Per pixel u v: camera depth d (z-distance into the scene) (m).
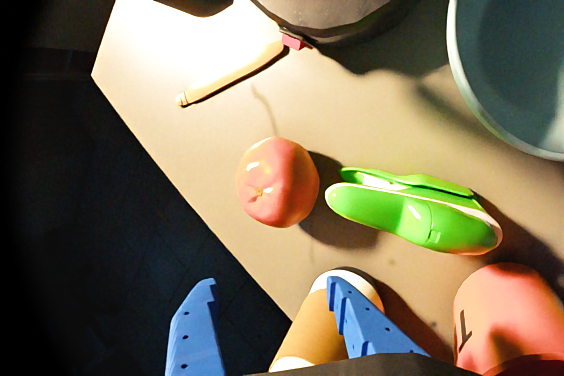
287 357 0.159
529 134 0.158
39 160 1.383
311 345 0.162
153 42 0.276
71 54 1.222
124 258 1.791
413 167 0.209
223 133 0.261
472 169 0.195
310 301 0.200
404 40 0.198
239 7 0.237
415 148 0.206
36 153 1.388
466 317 0.169
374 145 0.216
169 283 1.660
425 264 0.216
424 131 0.202
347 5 0.167
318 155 0.233
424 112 0.201
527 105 0.169
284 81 0.233
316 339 0.166
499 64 0.171
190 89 0.262
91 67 1.387
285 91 0.234
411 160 0.208
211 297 0.090
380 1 0.160
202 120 0.267
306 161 0.204
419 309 0.223
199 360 0.065
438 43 0.191
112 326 2.010
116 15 0.290
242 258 0.275
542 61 0.162
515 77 0.169
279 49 0.226
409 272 0.221
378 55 0.205
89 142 1.719
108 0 1.052
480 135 0.190
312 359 0.154
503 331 0.134
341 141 0.224
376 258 0.229
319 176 0.235
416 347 0.074
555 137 0.152
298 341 0.166
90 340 2.220
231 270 1.467
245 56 0.238
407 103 0.203
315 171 0.210
